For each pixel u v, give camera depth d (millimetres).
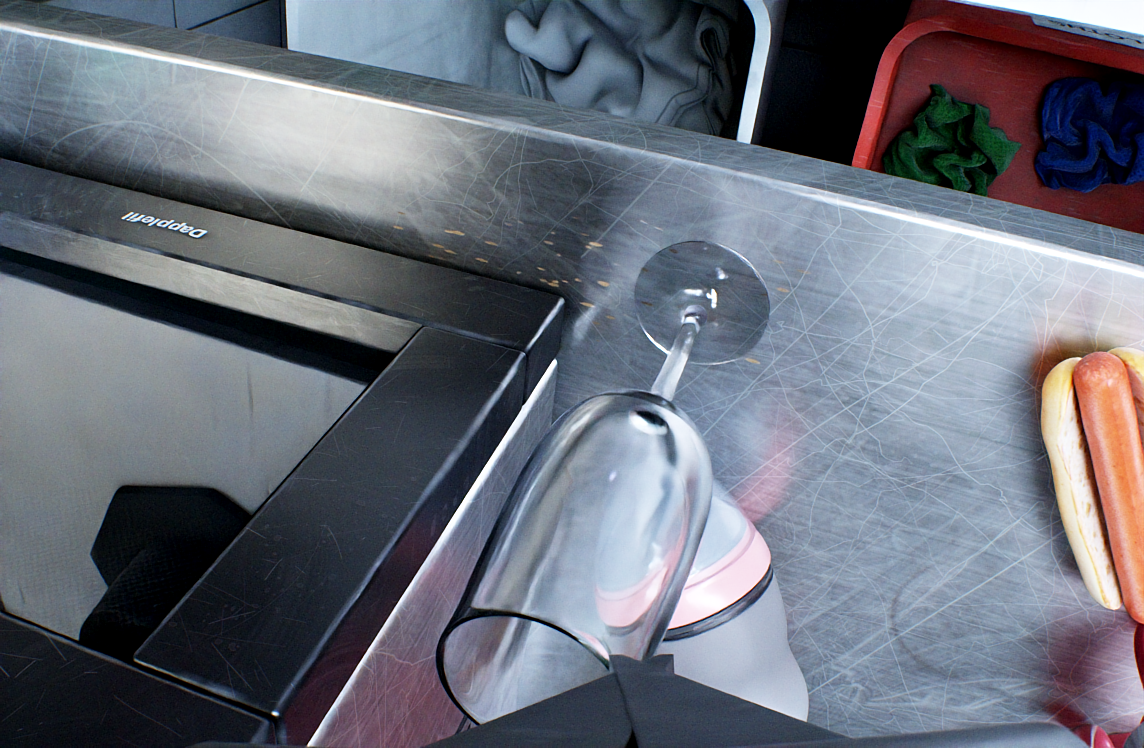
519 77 1350
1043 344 390
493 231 440
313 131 441
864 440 437
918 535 453
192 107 454
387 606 301
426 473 323
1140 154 1107
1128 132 1130
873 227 387
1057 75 1144
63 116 480
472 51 1282
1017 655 471
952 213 385
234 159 462
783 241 401
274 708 243
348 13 980
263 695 246
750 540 438
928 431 425
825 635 501
